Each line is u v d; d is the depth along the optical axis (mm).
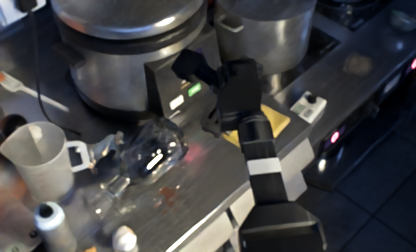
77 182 1255
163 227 1181
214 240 1250
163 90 1231
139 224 1186
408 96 2144
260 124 782
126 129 1348
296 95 1543
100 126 1355
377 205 2128
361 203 2134
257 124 780
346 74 1591
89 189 1243
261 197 716
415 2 1784
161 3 1150
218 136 944
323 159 1993
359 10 1757
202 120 941
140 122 1358
